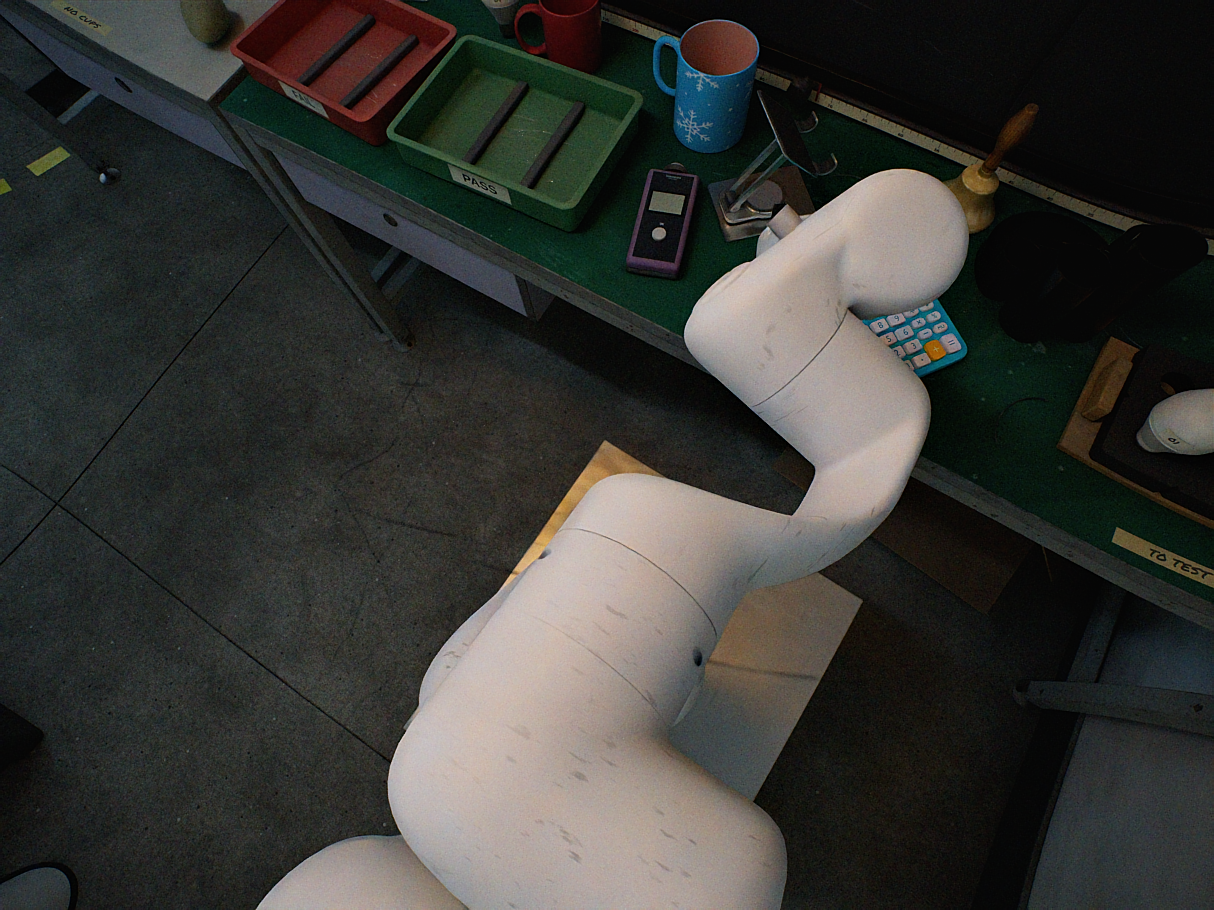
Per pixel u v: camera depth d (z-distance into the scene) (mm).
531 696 221
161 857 1313
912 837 1243
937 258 329
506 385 1606
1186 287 755
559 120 886
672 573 250
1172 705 947
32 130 1978
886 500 311
